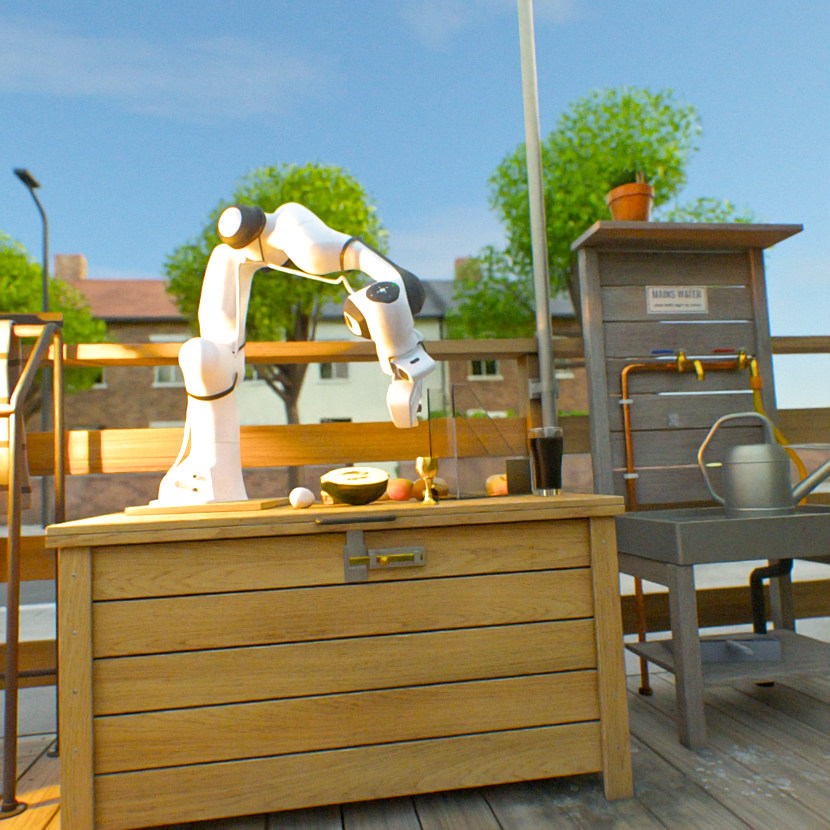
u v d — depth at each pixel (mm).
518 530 1322
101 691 1179
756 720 1652
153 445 1823
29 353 1742
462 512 1277
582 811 1256
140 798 1175
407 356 1328
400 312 1274
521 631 1306
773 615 1999
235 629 1223
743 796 1284
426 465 1331
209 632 1216
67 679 1158
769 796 1280
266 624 1232
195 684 1205
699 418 1991
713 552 1532
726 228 1876
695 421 1988
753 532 1551
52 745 1694
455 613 1289
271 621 1234
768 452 1701
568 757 1300
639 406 1964
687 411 1986
